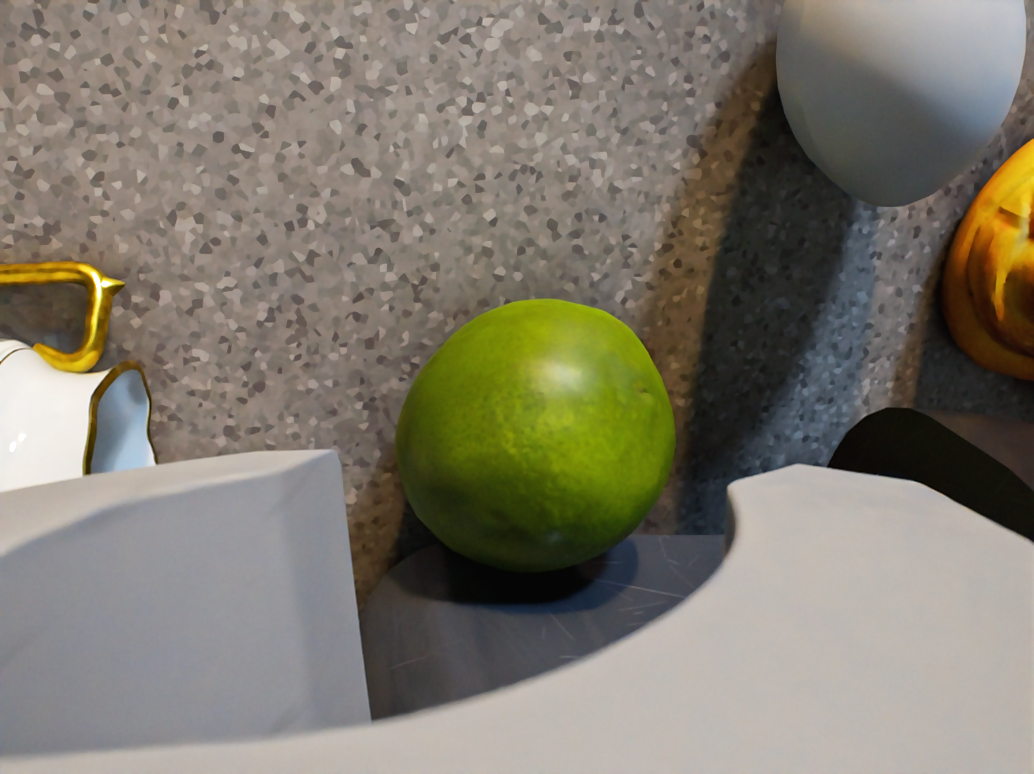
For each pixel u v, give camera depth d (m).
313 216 0.214
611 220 0.237
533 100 0.217
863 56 0.182
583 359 0.188
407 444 0.202
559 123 0.221
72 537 0.060
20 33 0.177
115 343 0.213
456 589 0.214
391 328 0.233
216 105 0.196
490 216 0.227
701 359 0.266
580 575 0.226
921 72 0.178
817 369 0.280
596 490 0.185
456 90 0.210
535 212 0.230
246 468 0.085
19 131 0.185
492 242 0.230
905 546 0.053
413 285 0.230
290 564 0.087
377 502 0.256
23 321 0.204
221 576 0.077
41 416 0.167
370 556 0.263
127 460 0.214
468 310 0.237
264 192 0.208
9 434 0.162
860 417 0.295
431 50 0.204
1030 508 0.158
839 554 0.051
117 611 0.065
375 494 0.254
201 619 0.075
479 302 0.237
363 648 0.229
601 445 0.184
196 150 0.199
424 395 0.198
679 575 0.236
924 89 0.180
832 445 0.297
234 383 0.227
